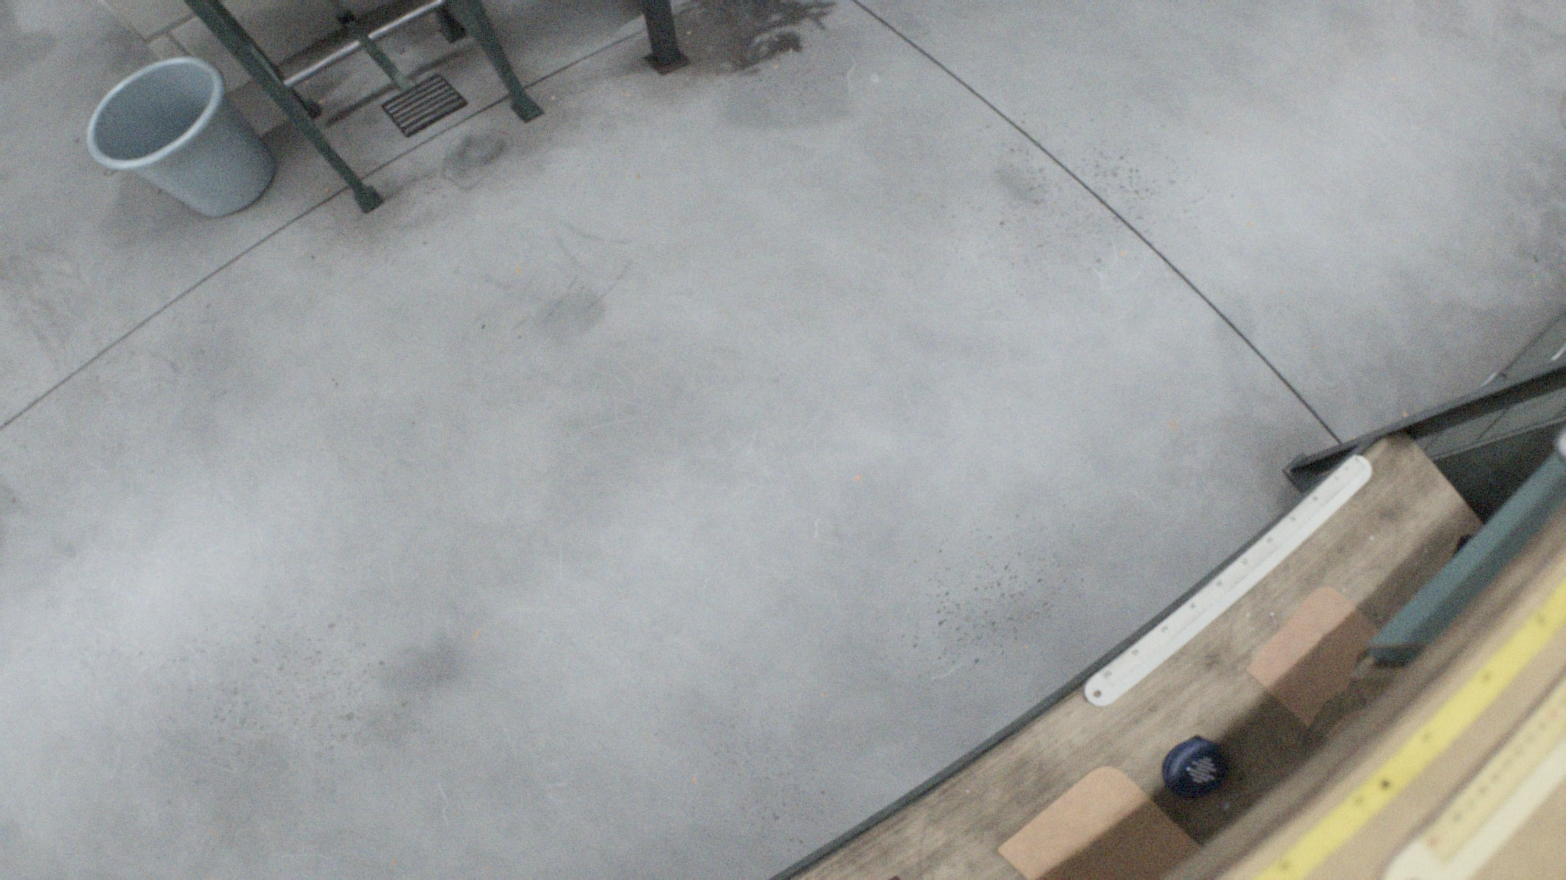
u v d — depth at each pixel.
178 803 1.129
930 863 0.872
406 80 1.150
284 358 1.327
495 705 1.173
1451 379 1.283
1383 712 0.335
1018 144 1.411
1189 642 0.930
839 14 1.503
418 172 1.420
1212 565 1.208
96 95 1.523
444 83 1.119
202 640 1.200
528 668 1.187
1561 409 0.854
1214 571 0.996
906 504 1.242
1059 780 0.893
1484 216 1.376
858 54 1.472
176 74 1.228
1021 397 1.283
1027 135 1.420
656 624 1.202
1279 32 1.499
